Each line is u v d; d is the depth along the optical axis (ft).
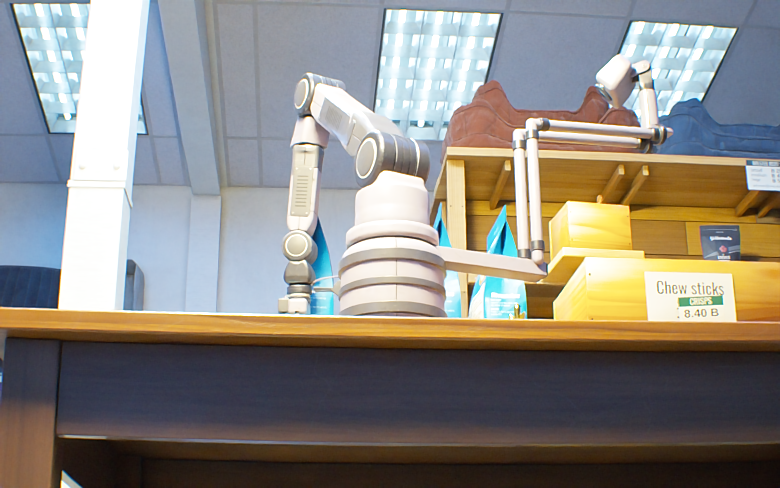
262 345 5.135
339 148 22.826
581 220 7.489
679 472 7.983
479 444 5.078
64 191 23.718
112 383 5.025
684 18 19.341
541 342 5.103
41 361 5.005
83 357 5.053
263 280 23.406
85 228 11.068
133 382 5.034
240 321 5.013
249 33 19.638
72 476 6.071
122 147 11.368
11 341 5.024
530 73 20.742
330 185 24.040
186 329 4.984
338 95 7.034
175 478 7.728
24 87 20.794
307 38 19.789
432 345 5.137
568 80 20.930
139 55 11.949
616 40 19.891
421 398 5.105
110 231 11.077
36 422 4.916
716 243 13.937
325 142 7.333
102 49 11.706
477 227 14.992
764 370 5.257
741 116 21.921
